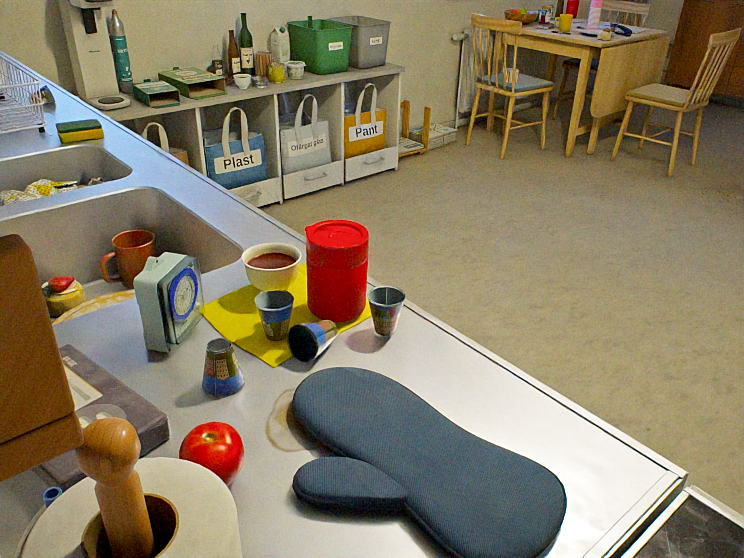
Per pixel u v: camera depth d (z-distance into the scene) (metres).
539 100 5.238
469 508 0.568
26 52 2.671
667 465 0.647
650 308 2.582
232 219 1.131
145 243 1.270
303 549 0.554
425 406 0.686
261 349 0.800
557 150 4.278
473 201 3.487
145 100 2.745
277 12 3.364
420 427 0.655
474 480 0.596
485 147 4.292
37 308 0.177
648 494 0.614
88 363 0.716
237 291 0.918
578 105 3.985
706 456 1.880
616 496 0.614
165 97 2.861
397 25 3.940
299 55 3.390
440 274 2.778
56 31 2.714
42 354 0.183
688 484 1.785
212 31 3.170
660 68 4.228
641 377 2.194
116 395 0.671
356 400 0.689
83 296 1.178
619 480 0.632
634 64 3.980
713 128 4.824
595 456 0.659
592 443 0.675
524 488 0.590
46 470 0.585
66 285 1.143
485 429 0.689
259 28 3.332
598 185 3.743
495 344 2.339
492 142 4.389
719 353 2.327
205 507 0.302
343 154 3.539
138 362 0.773
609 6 4.732
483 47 4.405
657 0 5.622
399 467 0.608
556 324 2.463
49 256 1.186
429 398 0.730
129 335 0.821
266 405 0.713
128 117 2.644
